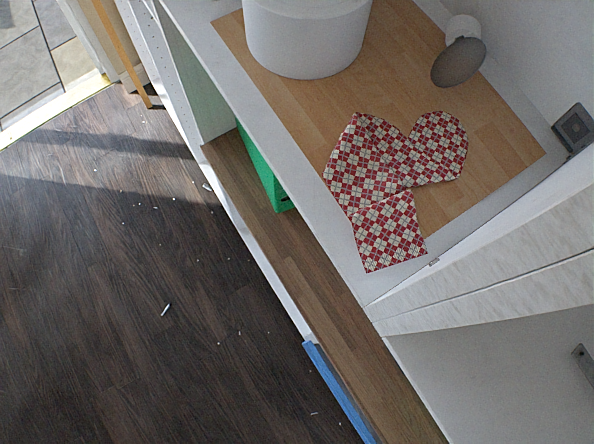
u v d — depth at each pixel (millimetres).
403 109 481
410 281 298
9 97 2197
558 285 129
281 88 485
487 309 186
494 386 390
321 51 440
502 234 148
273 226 1040
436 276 221
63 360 1770
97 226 1971
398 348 401
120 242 1951
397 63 502
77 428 1679
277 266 1010
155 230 1974
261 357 1814
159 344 1815
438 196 449
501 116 485
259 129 469
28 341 1787
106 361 1780
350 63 494
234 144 1105
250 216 1046
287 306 1789
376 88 489
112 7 1666
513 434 375
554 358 399
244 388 1770
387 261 423
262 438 1707
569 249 116
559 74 430
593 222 102
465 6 505
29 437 1648
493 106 489
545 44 425
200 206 2017
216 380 1777
